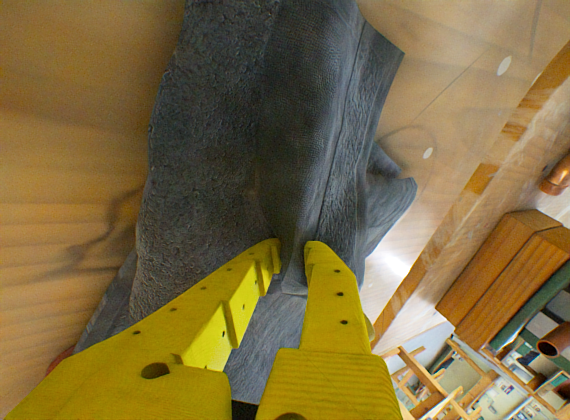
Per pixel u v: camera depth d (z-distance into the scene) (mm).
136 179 114
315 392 50
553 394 5403
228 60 92
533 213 479
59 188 102
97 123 97
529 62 209
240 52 93
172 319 84
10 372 132
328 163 118
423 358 5815
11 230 101
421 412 2901
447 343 6287
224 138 103
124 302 130
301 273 117
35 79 84
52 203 103
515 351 5420
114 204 115
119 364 58
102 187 109
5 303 114
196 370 56
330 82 104
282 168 107
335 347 73
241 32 91
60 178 101
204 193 107
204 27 85
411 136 186
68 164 100
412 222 250
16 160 92
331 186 125
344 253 133
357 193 140
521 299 423
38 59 82
